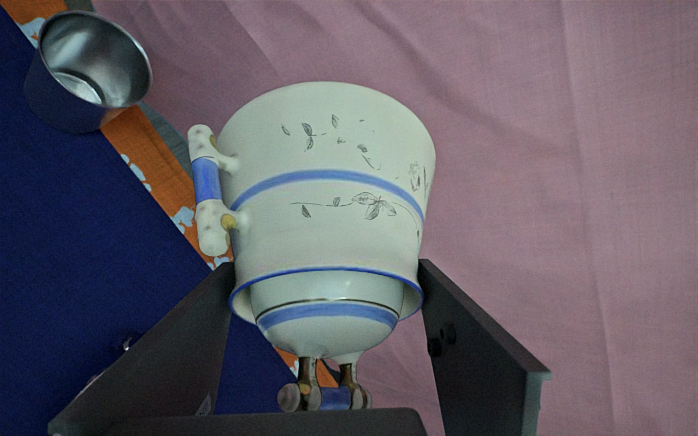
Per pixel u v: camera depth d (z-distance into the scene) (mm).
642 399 305
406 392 556
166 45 308
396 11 215
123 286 362
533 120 202
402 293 117
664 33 155
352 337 104
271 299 103
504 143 223
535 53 186
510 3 185
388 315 108
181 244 409
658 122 181
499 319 355
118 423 54
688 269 210
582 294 270
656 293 236
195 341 88
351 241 100
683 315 245
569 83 182
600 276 243
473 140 228
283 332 104
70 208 331
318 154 108
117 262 359
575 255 241
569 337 323
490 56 199
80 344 329
